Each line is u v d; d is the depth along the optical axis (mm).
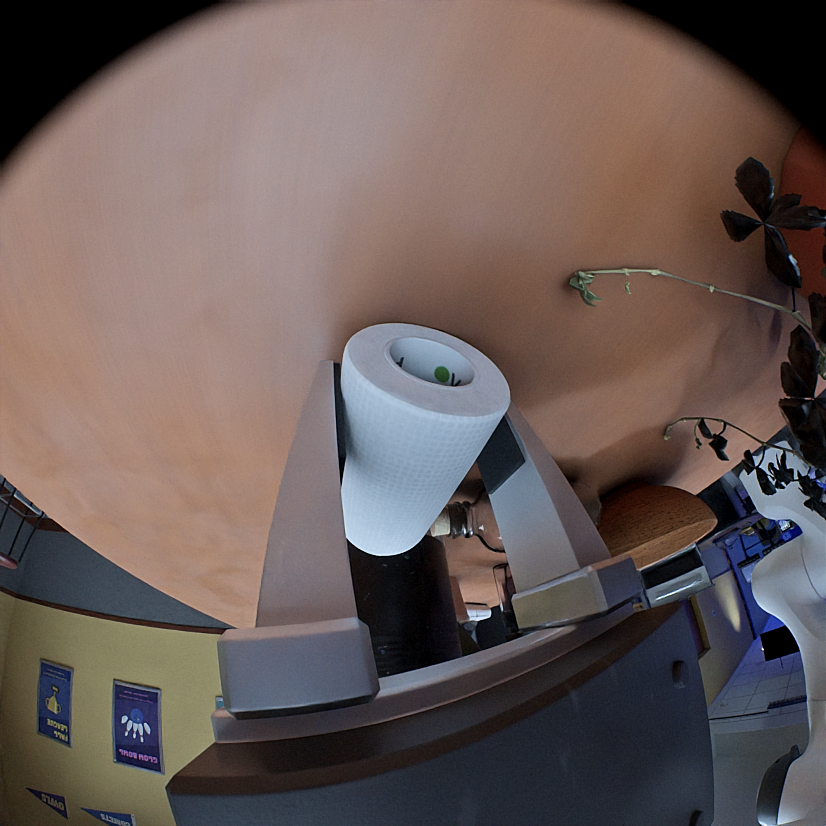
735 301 54
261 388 85
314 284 59
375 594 160
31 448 62
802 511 179
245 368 77
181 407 82
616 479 173
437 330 75
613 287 63
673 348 81
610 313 71
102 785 718
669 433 131
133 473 103
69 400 57
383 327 67
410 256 57
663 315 68
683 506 130
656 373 93
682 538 183
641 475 172
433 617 163
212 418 90
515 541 79
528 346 84
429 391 56
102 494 108
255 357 74
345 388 60
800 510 182
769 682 2003
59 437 67
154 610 1656
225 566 224
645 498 149
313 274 57
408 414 53
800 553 184
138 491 115
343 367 58
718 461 167
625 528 148
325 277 58
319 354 79
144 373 65
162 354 62
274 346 73
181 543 175
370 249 54
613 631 54
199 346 65
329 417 56
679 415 117
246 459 114
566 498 68
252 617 460
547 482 69
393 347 65
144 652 1464
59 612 1208
